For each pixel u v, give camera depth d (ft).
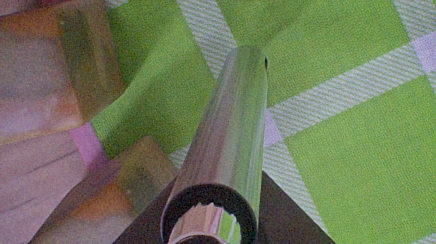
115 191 0.585
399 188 0.742
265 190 0.387
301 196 0.746
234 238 0.269
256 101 0.456
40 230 0.612
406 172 0.739
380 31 0.718
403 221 0.747
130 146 0.727
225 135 0.359
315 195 0.745
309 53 0.723
